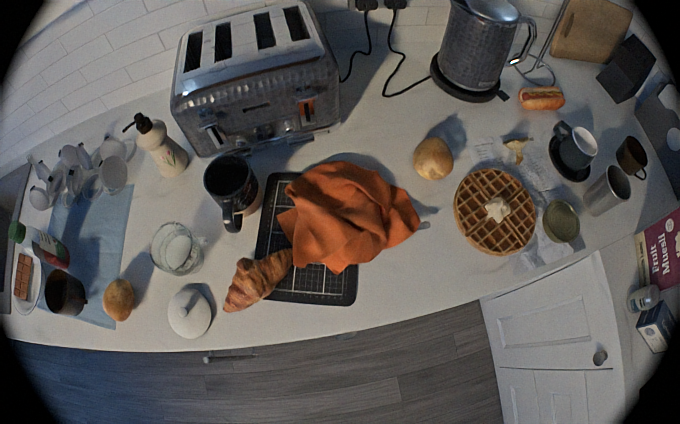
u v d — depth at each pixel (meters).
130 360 1.242
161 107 0.705
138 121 0.470
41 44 0.426
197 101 0.467
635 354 0.409
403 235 0.525
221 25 0.553
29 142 0.670
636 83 0.621
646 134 0.660
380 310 0.502
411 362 1.261
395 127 0.651
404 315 0.497
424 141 0.579
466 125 0.653
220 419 1.148
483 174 0.582
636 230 0.533
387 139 0.638
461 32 0.550
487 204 0.552
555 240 0.525
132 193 0.603
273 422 1.153
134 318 0.493
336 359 1.279
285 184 0.598
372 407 1.181
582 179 0.575
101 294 0.508
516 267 0.521
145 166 0.631
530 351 0.850
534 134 0.644
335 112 0.589
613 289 0.482
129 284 0.487
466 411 1.142
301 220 0.552
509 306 0.996
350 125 0.654
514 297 0.958
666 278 0.382
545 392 0.736
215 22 0.552
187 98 0.463
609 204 0.486
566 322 0.675
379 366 1.260
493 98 0.684
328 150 0.630
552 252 0.528
